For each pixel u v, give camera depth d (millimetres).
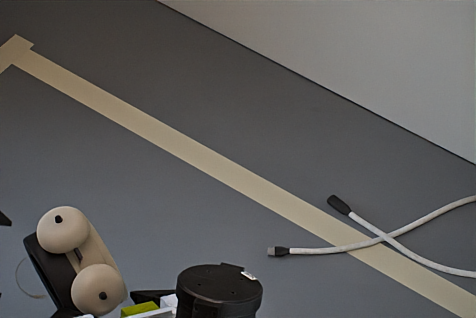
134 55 1535
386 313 1272
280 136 1440
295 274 1306
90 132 1448
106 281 953
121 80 1506
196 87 1496
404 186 1386
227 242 1336
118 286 959
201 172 1404
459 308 1275
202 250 1329
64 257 970
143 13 1587
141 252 1329
